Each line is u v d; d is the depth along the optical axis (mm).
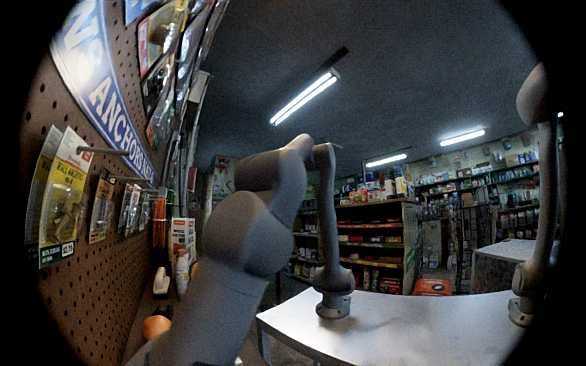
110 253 174
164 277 442
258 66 1503
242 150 3758
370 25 959
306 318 349
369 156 4186
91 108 94
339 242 1498
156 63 254
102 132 133
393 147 3532
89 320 63
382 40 1085
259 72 1590
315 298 465
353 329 279
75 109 68
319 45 1250
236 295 94
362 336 247
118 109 162
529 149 1389
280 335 291
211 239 113
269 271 136
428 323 217
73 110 65
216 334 76
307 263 2688
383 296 410
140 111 267
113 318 123
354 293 471
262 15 932
